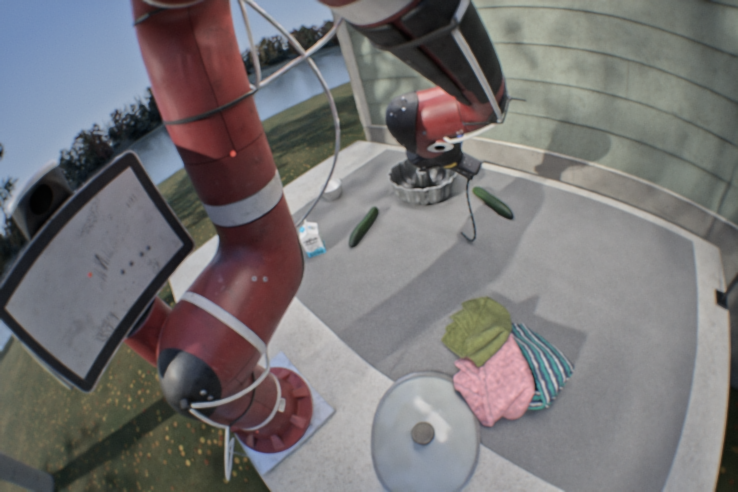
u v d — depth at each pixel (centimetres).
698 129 40.2
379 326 64.5
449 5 14.2
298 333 68.7
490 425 39.4
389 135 165.3
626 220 64.4
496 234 76.8
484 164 108.0
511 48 83.6
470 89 24.4
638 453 22.7
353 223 98.3
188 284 96.6
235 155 25.4
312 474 41.3
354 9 13.9
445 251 77.3
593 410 34.7
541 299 57.1
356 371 57.3
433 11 14.2
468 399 44.0
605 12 46.4
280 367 59.4
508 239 74.1
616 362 39.1
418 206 96.4
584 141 84.6
